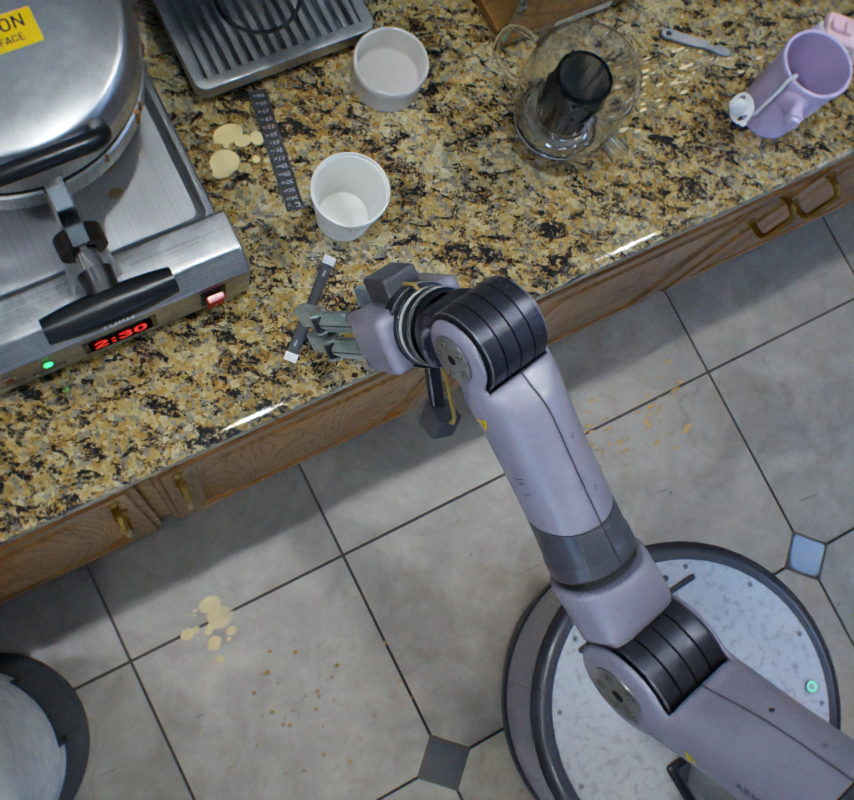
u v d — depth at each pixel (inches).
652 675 31.34
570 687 64.23
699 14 45.25
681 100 44.22
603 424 78.93
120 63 31.08
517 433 29.57
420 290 31.83
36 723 61.60
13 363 34.29
